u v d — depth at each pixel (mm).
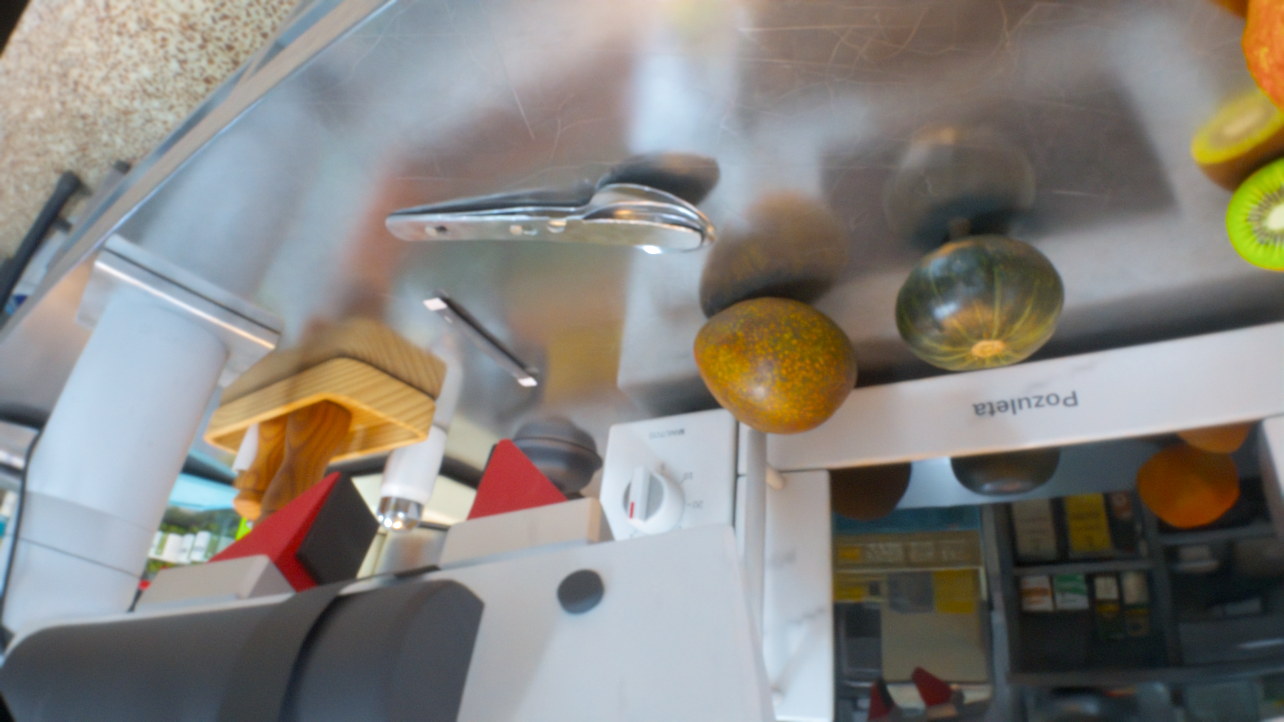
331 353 467
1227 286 303
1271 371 289
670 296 363
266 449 550
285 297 401
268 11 1057
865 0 202
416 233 326
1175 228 273
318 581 124
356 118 265
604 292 366
